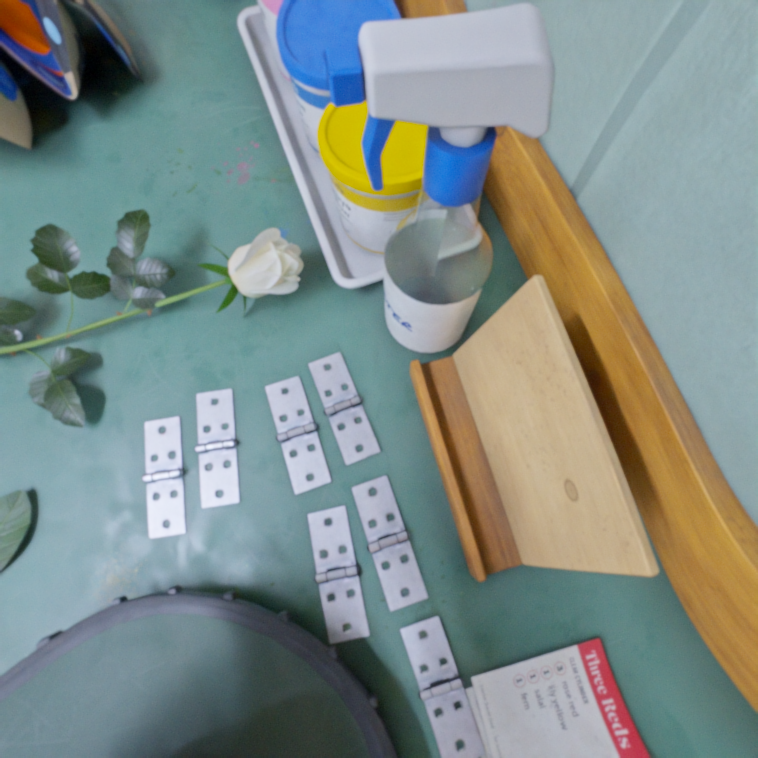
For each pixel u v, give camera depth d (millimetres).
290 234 410
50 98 454
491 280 395
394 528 335
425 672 308
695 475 260
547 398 255
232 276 347
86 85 460
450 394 352
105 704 279
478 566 301
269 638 287
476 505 328
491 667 309
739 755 301
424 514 340
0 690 284
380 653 313
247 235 410
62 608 322
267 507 342
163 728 274
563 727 296
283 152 437
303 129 442
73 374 373
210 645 286
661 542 318
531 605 321
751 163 197
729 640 289
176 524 337
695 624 313
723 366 237
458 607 321
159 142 444
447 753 293
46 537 336
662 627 316
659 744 299
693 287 240
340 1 346
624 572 219
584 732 296
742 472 250
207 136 445
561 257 328
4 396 368
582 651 308
